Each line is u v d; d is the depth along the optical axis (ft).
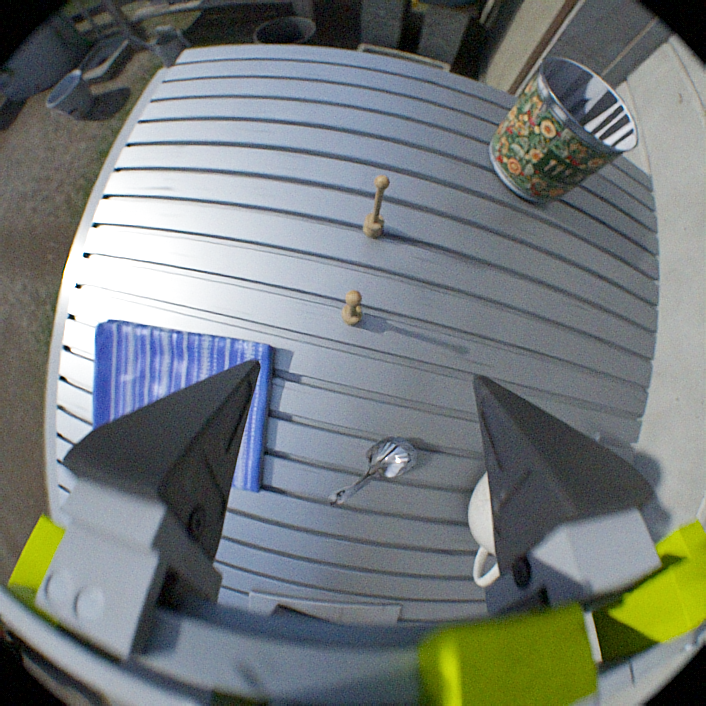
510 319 1.101
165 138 1.056
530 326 1.104
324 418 1.085
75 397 1.053
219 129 1.063
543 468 0.178
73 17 2.648
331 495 1.084
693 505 0.769
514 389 1.144
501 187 1.098
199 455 0.193
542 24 1.516
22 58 2.149
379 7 2.830
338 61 1.074
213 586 0.193
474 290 1.096
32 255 3.653
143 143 1.070
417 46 3.819
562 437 0.210
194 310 1.108
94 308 1.054
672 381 1.114
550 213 1.105
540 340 1.106
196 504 0.180
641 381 1.125
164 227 1.062
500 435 0.253
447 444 1.098
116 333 0.993
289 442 1.082
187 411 0.215
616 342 1.118
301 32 3.215
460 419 1.100
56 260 3.678
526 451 0.202
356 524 1.091
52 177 3.642
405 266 1.089
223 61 1.083
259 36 3.027
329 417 1.085
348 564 1.091
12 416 3.654
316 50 1.071
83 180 3.675
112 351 1.006
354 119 1.079
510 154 0.932
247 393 0.295
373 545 1.102
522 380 1.104
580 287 1.110
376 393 1.129
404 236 1.095
